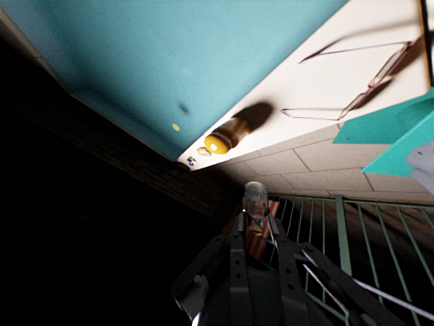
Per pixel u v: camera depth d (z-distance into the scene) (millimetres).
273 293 67
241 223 130
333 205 1342
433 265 1452
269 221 127
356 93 233
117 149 1650
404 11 152
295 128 350
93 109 1070
